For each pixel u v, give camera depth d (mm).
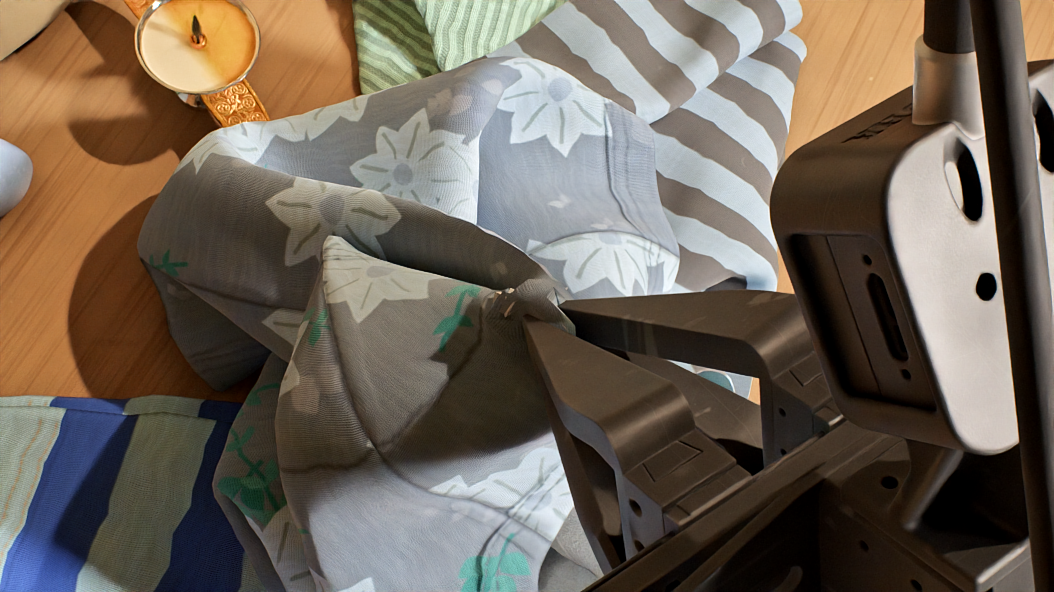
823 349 211
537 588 404
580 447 324
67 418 456
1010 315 180
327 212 418
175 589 445
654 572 261
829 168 197
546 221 462
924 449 217
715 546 266
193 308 464
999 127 173
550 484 390
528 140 481
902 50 567
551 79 476
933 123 192
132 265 491
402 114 469
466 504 383
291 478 374
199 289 445
